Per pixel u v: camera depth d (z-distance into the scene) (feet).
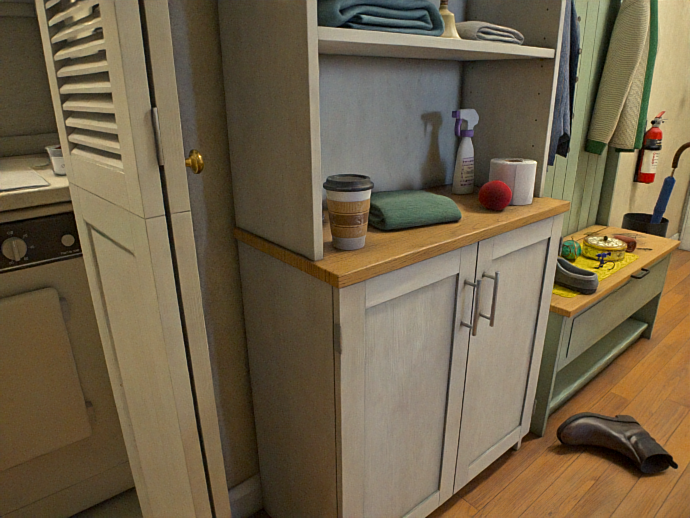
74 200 2.785
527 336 4.141
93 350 3.750
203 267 3.260
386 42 2.530
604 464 4.599
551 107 3.757
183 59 2.805
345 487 2.976
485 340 3.670
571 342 4.771
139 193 1.930
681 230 10.617
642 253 5.875
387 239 2.954
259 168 2.826
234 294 3.478
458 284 3.182
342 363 2.646
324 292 2.588
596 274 4.730
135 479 3.557
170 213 2.030
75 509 3.997
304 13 2.178
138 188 1.925
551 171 5.807
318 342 2.760
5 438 3.369
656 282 6.261
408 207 3.182
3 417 3.326
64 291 3.495
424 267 2.893
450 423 3.622
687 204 10.403
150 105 1.860
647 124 7.778
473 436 3.989
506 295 3.696
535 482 4.415
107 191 2.252
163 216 2.012
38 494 3.745
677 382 5.853
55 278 3.431
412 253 2.736
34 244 3.267
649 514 4.019
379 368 2.908
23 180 3.332
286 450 3.478
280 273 2.921
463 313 3.316
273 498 3.924
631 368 6.178
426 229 3.151
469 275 3.237
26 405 3.410
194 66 2.858
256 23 2.502
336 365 2.672
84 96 2.364
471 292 3.310
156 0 1.763
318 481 3.189
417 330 3.057
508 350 3.974
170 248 2.147
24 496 3.674
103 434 3.984
